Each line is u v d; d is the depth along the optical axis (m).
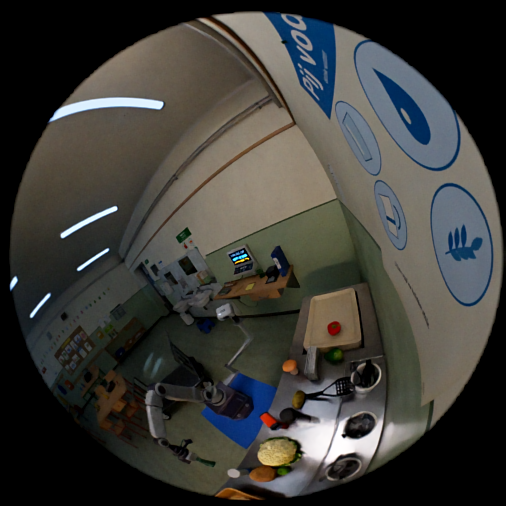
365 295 0.875
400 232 0.187
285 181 1.440
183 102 0.875
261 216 1.729
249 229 1.867
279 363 1.566
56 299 1.585
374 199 0.271
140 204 2.451
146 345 3.441
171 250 2.680
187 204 2.023
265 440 0.303
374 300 0.729
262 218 1.736
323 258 1.691
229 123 1.275
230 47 0.187
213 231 2.084
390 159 0.121
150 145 1.247
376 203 0.269
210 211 1.942
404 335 0.211
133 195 2.061
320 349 0.707
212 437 0.758
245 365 1.751
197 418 1.053
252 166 1.473
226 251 2.170
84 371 1.185
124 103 0.399
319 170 1.260
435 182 0.056
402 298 0.230
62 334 1.368
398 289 0.254
